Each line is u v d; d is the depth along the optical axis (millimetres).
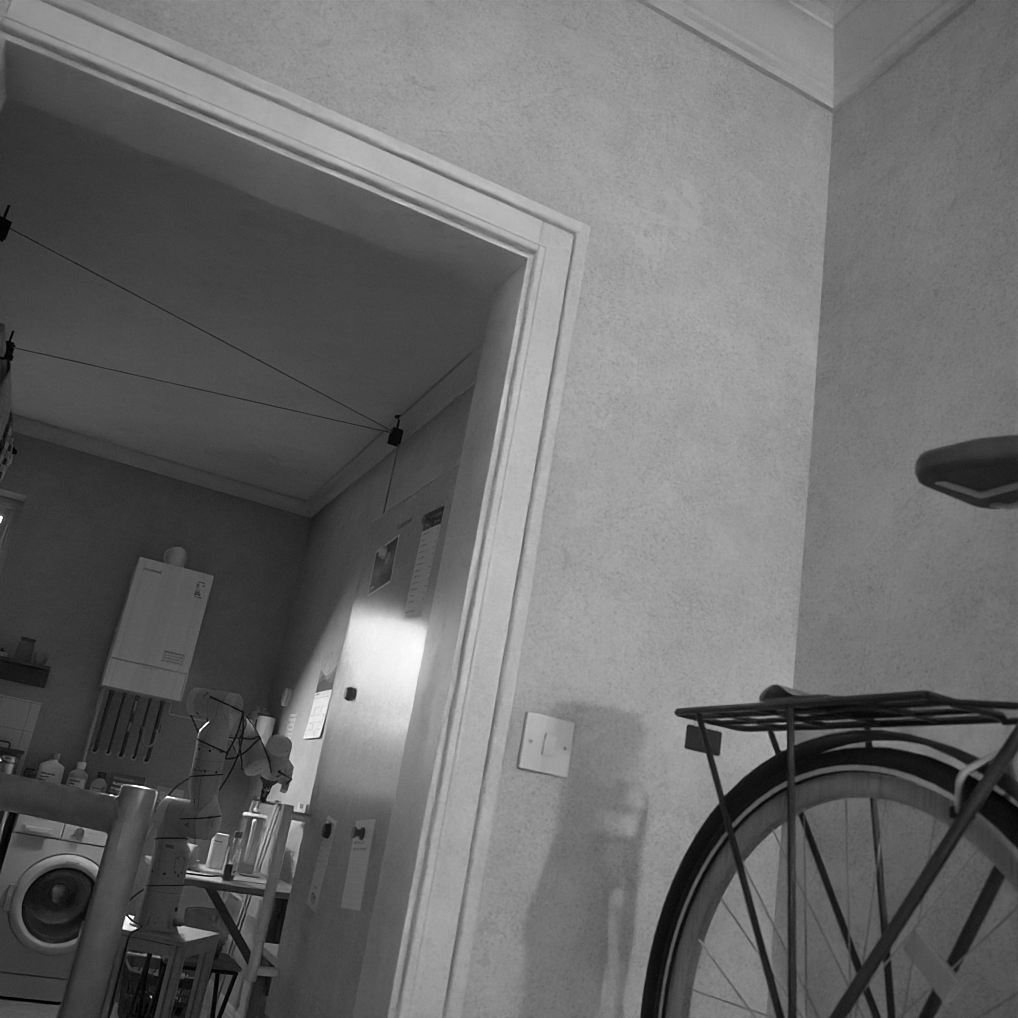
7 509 5580
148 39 1427
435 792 1399
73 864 4562
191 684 5588
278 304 3690
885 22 1964
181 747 5490
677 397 1756
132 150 2912
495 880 1411
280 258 3371
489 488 1545
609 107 1837
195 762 3328
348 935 1607
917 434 1628
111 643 5447
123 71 1409
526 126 1739
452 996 1320
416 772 1461
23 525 5377
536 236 1674
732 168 1948
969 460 1012
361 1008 1393
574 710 1528
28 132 2904
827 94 2106
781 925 1588
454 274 1764
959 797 939
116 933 2014
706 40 1996
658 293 1789
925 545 1544
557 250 1687
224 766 5570
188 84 1450
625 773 1543
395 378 4154
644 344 1749
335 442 5003
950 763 1384
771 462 1822
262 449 5287
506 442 1559
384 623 1921
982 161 1666
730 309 1860
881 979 1382
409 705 1656
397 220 1632
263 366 4250
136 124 1498
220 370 4365
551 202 1726
